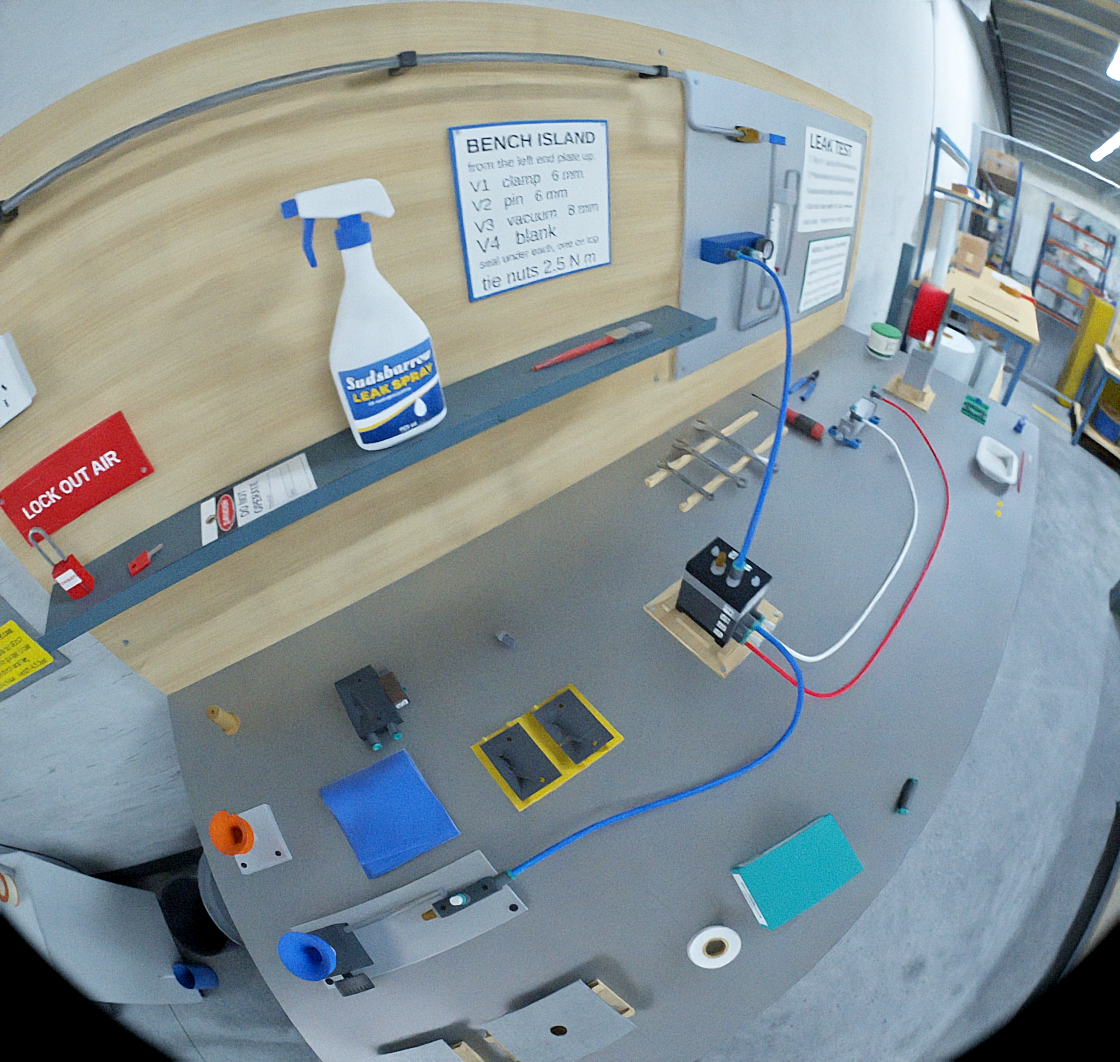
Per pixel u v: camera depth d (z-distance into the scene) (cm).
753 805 36.7
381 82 31.7
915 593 55.3
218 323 34.3
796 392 101.5
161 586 31.2
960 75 145.1
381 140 35.3
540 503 77.5
